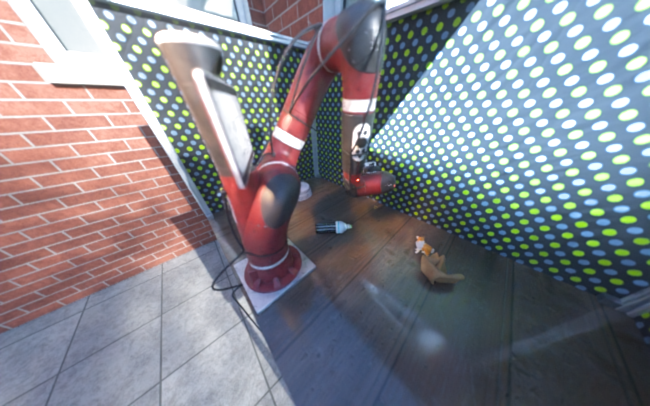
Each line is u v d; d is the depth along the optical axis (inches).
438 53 20.83
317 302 19.26
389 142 30.51
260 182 15.03
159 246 56.26
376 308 18.63
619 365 14.44
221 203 35.61
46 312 44.90
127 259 51.88
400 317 17.83
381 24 11.53
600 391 13.16
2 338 40.43
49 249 40.67
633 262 16.77
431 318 17.72
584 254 18.93
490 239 25.14
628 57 13.04
